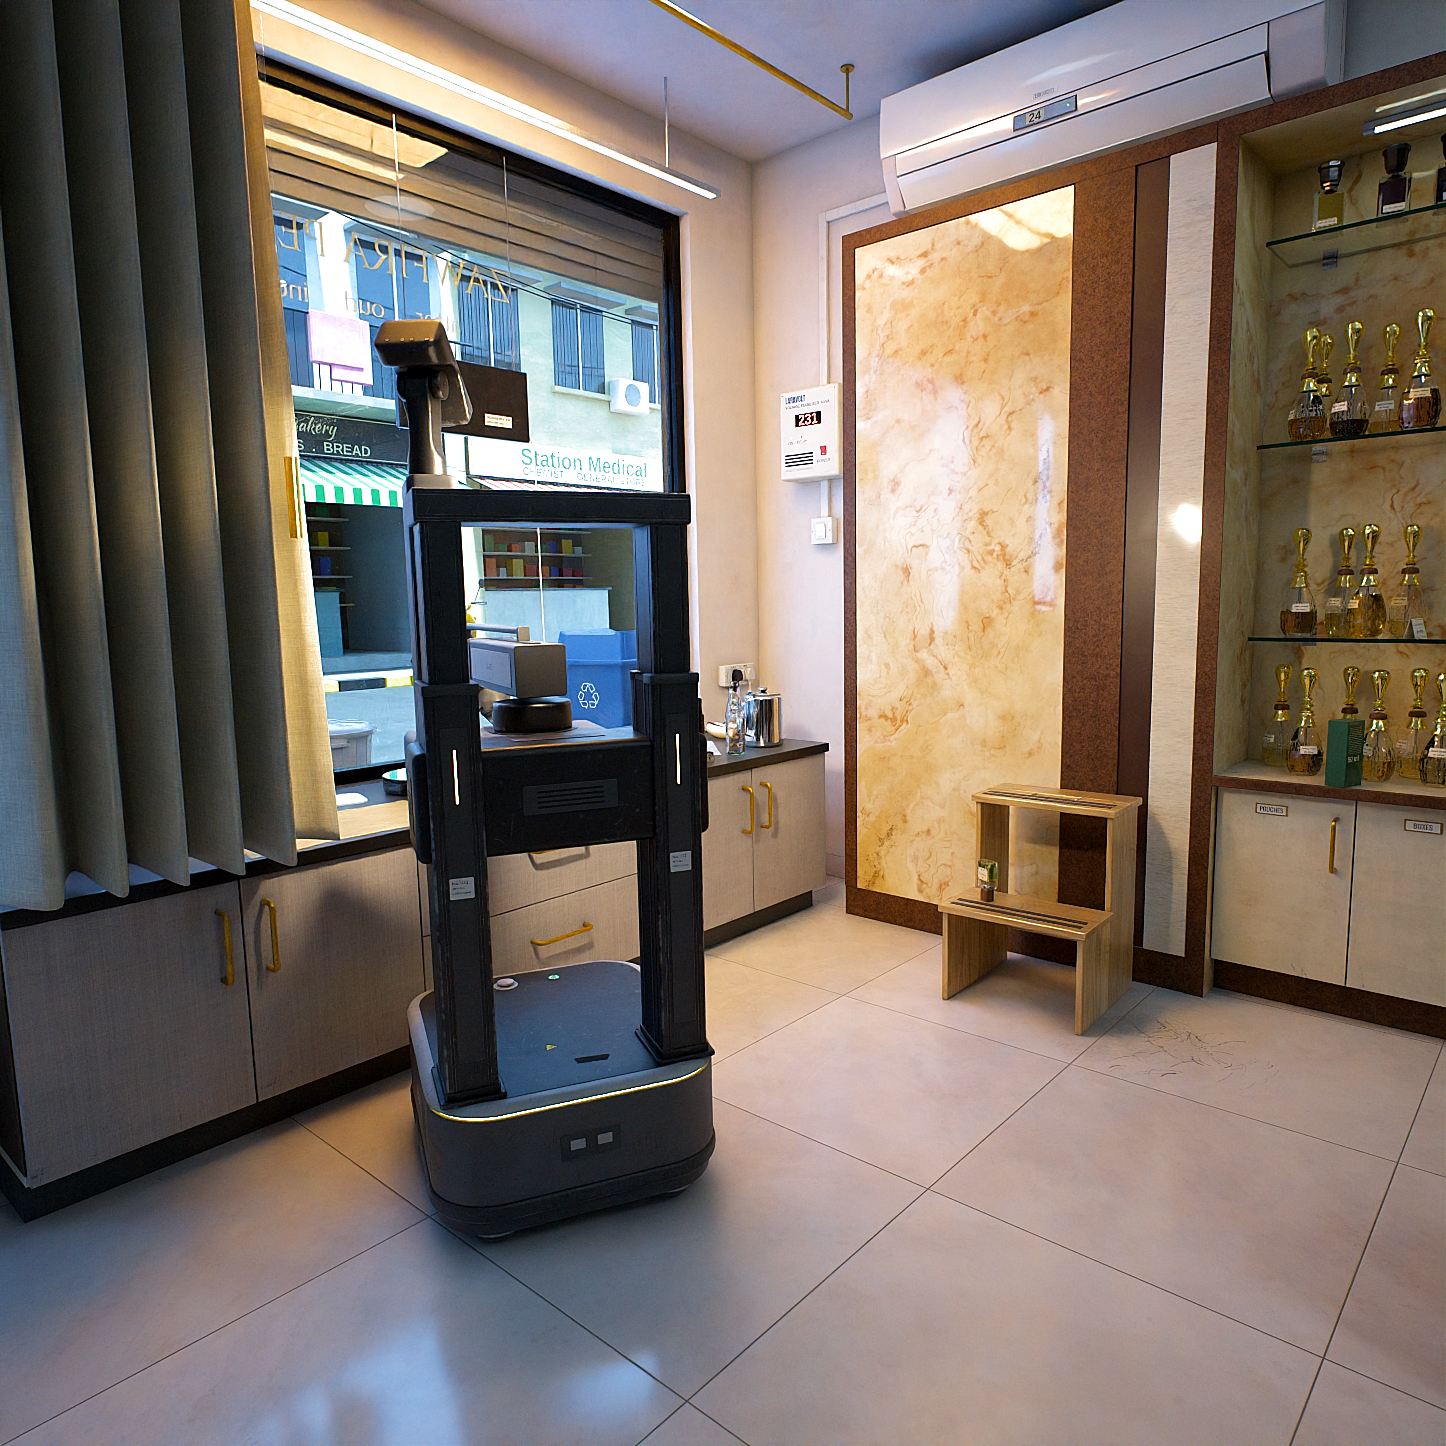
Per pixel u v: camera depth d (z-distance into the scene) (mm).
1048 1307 1432
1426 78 2016
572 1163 1587
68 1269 1556
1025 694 2732
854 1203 1686
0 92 1489
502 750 1522
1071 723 2652
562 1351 1366
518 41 2744
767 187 3514
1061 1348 1354
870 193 3248
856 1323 1408
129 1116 1730
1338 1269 1500
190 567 1645
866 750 3099
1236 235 2281
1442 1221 1608
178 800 1580
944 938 2500
